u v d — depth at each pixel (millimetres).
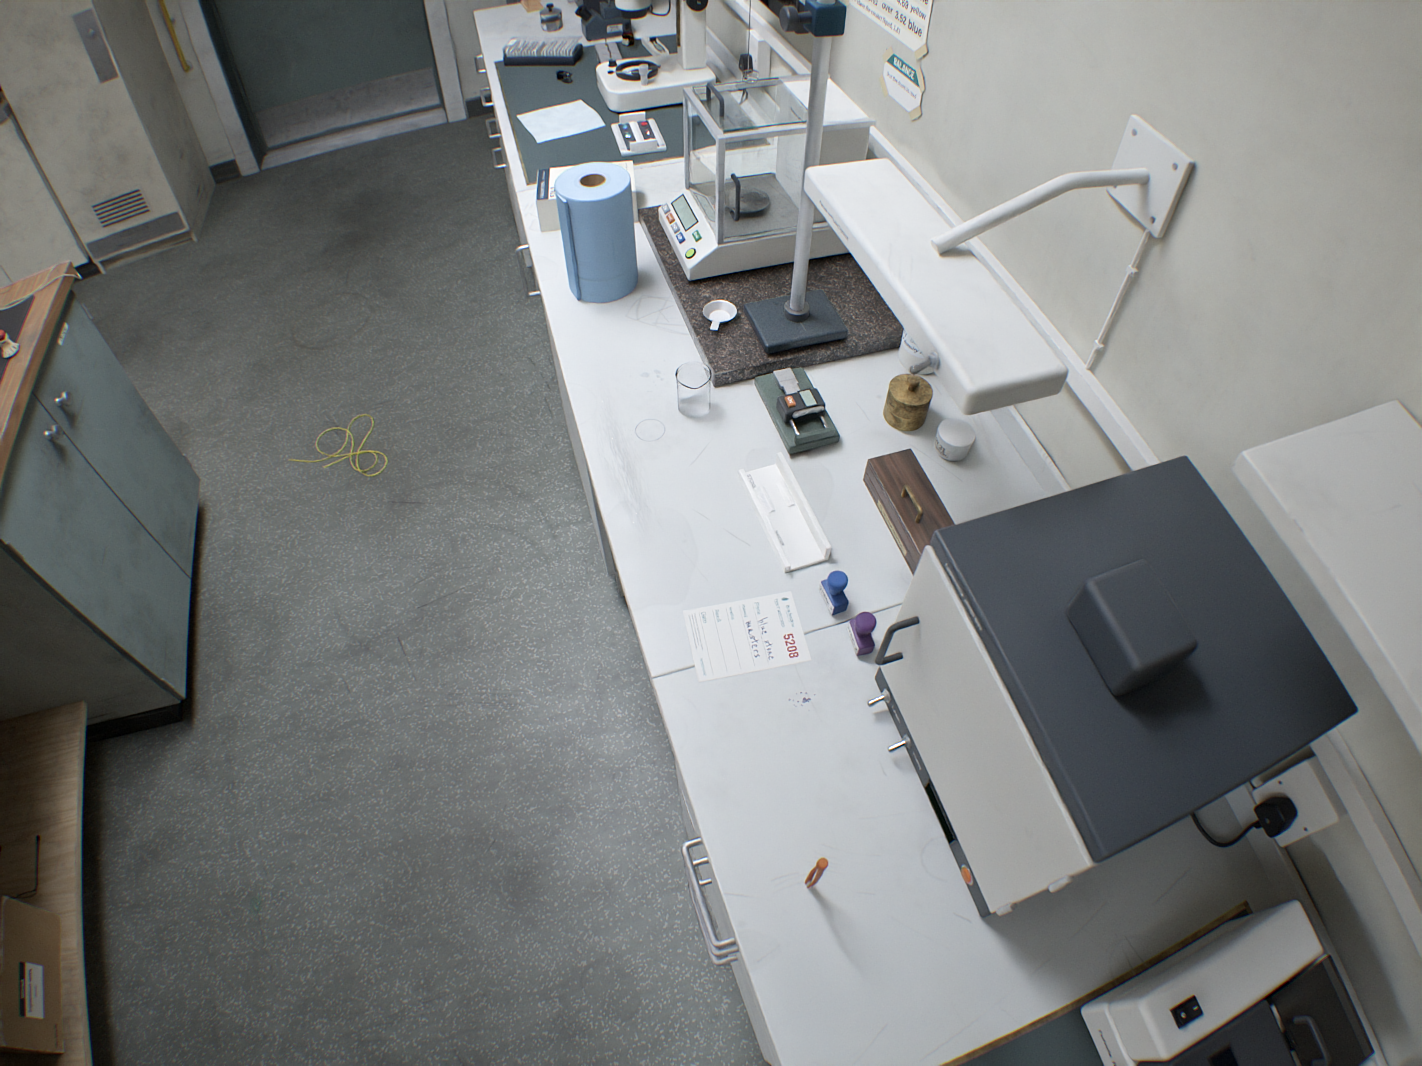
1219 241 702
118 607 1454
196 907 1465
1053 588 653
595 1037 1388
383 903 1520
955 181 1143
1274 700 588
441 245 2853
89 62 2141
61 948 1181
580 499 2162
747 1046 1387
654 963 1482
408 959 1454
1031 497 1116
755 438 1167
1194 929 759
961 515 1094
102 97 2265
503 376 2435
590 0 2100
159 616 1631
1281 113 576
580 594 1990
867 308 1303
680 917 1541
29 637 1292
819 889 801
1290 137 576
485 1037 1373
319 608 1938
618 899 1558
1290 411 673
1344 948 681
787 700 931
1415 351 519
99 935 1389
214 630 1883
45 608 1252
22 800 1352
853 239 789
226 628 1889
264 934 1451
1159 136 721
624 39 2007
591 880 1580
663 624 987
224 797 1625
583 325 1307
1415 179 471
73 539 1330
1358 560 449
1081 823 543
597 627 1937
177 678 1643
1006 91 953
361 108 3401
